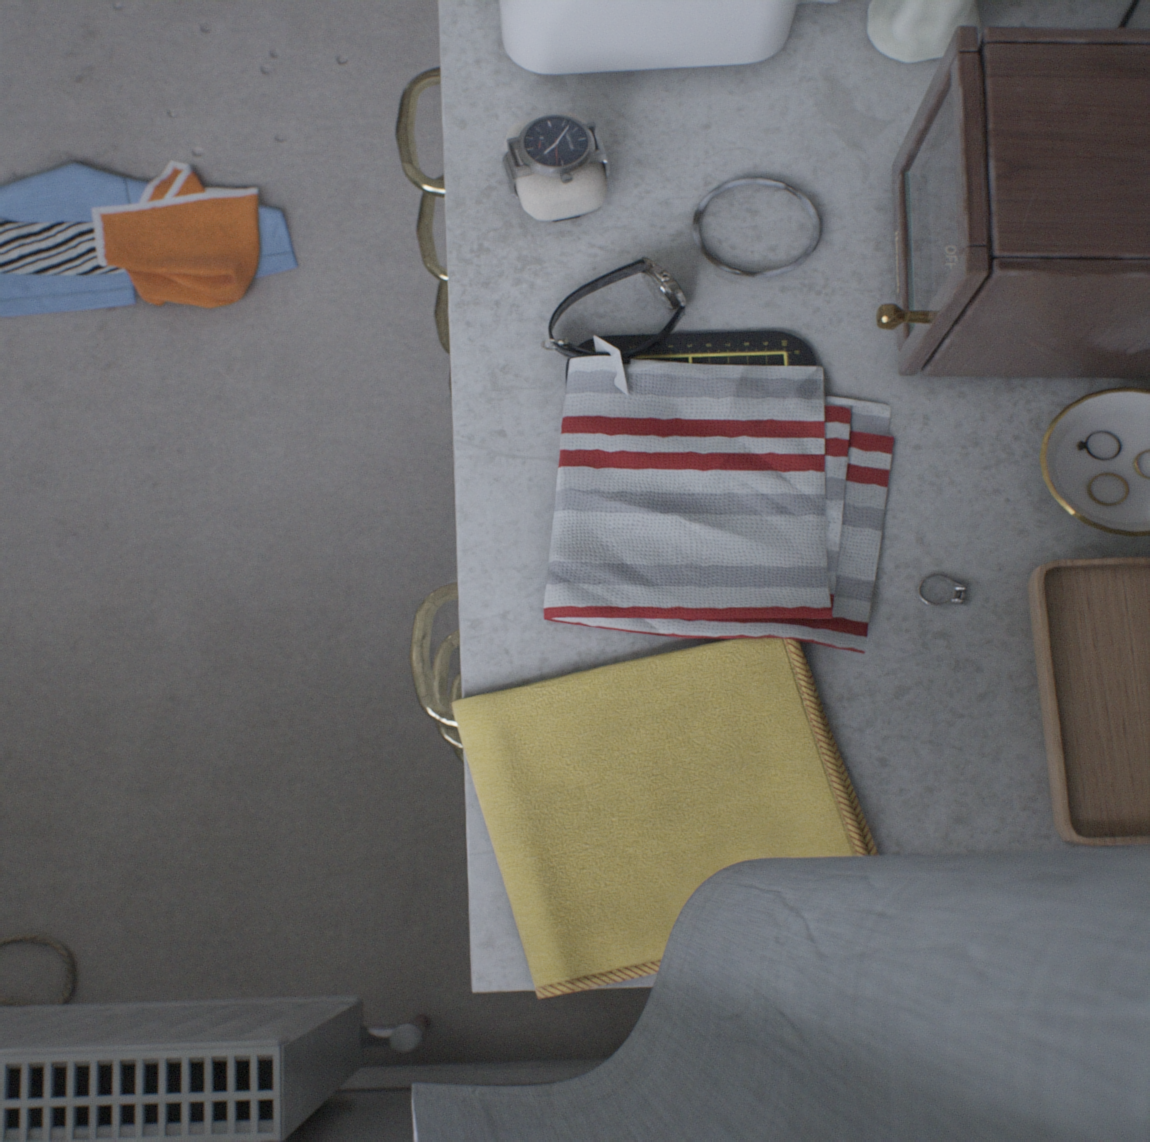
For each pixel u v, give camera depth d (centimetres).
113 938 169.2
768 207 95.9
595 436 91.6
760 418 92.2
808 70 97.8
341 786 172.7
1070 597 89.9
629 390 91.9
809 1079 42.1
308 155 188.6
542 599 90.6
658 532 90.8
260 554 178.2
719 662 88.7
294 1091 113.2
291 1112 111.6
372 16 192.6
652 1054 66.7
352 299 184.7
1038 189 78.3
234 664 175.5
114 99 190.1
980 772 88.6
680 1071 60.5
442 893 170.3
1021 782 88.5
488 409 93.1
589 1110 65.6
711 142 96.8
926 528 91.6
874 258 95.2
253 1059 109.1
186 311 184.4
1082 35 80.1
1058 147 78.8
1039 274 77.5
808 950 43.8
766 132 96.9
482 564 91.1
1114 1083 21.5
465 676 89.7
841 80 97.7
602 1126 61.9
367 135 189.2
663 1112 58.5
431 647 176.0
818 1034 41.0
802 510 91.0
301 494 179.7
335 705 174.6
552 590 89.6
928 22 94.5
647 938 85.8
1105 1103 21.8
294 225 186.7
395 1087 156.9
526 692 88.3
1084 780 87.7
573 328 94.2
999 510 91.8
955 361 90.2
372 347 183.5
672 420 92.1
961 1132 28.6
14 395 182.1
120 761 173.2
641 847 87.0
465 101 97.3
